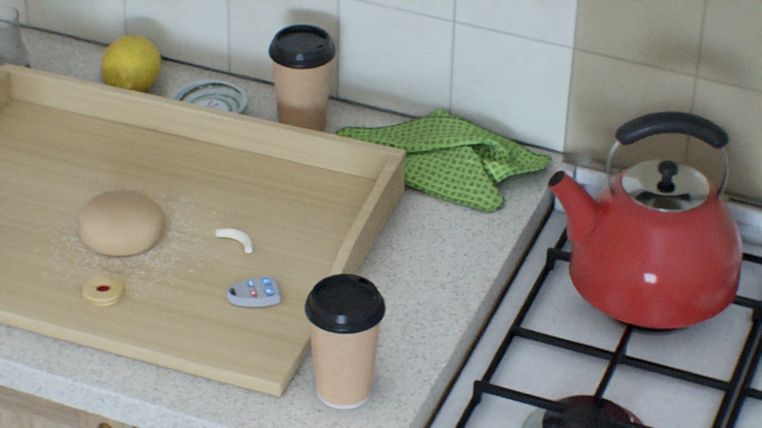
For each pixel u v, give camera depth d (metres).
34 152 2.445
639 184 2.218
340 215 2.355
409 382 2.148
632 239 2.199
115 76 2.538
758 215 2.367
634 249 2.199
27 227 2.323
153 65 2.555
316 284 2.066
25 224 2.327
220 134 2.453
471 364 2.238
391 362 2.173
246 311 2.209
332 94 2.586
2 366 2.166
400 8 2.470
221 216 2.348
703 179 2.236
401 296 2.265
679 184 2.217
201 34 2.611
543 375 2.225
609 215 2.222
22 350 2.174
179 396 2.121
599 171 2.425
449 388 2.217
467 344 2.246
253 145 2.445
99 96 2.485
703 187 2.222
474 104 2.510
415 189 2.431
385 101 2.560
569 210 2.237
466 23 2.446
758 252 2.414
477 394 2.157
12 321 2.200
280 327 2.188
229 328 2.185
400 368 2.166
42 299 2.217
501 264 2.316
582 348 2.235
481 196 2.402
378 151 2.385
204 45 2.620
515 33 2.427
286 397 2.124
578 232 2.248
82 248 2.293
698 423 2.166
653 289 2.200
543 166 2.442
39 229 2.320
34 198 2.369
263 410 2.107
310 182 2.407
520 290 2.346
